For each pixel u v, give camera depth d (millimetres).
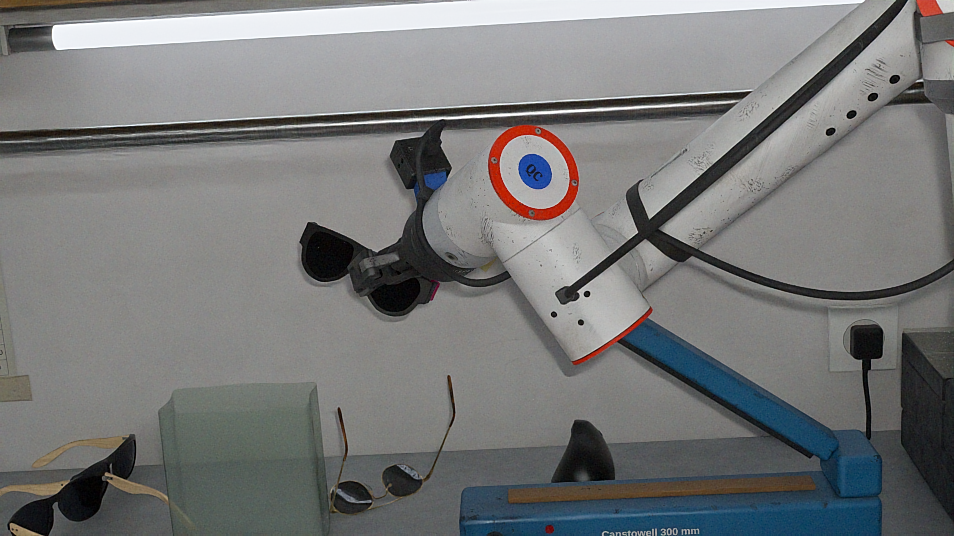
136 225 1544
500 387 1585
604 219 1103
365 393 1590
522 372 1579
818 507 1248
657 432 1595
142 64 1497
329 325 1570
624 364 1574
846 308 1540
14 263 1559
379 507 1439
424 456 1580
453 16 1395
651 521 1254
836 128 1014
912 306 1549
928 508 1355
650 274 1095
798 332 1560
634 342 1234
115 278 1561
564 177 1008
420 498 1457
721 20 1471
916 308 1549
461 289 1555
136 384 1593
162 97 1506
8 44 1414
